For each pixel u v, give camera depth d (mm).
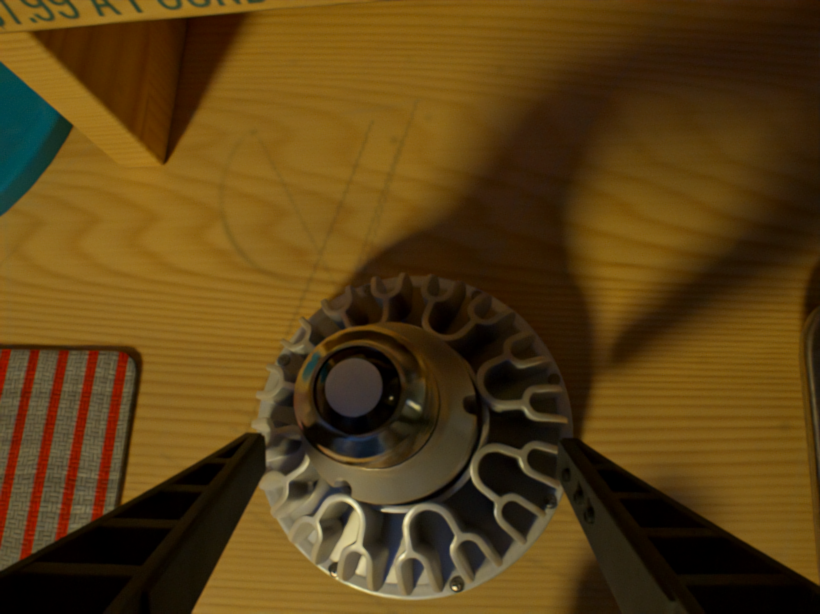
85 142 230
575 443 145
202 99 229
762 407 174
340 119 219
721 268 188
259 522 181
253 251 208
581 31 219
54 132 225
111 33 188
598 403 180
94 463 190
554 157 205
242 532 181
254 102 226
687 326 184
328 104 222
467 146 210
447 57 222
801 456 169
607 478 129
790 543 163
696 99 205
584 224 197
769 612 86
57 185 225
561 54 217
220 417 192
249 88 228
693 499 169
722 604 86
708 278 187
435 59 222
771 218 190
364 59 226
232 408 193
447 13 228
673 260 190
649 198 197
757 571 93
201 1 129
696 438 174
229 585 177
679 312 185
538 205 201
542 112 211
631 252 192
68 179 226
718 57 209
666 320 185
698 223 193
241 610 175
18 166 219
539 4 224
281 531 180
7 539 186
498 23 224
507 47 220
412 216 205
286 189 213
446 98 217
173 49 227
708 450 173
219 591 177
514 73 217
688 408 177
